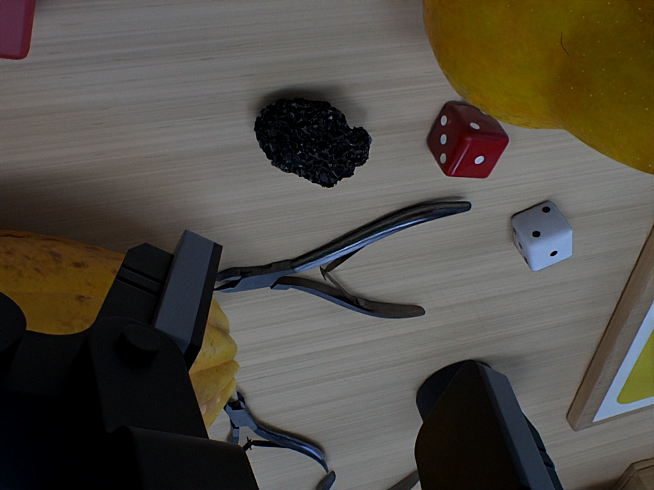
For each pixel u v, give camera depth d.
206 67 0.252
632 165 0.196
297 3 0.247
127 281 0.123
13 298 0.223
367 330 0.382
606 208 0.374
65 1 0.223
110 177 0.270
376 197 0.319
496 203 0.346
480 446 0.135
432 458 0.149
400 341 0.397
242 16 0.244
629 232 0.395
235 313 0.341
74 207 0.274
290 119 0.260
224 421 0.397
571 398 0.506
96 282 0.241
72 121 0.250
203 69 0.252
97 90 0.245
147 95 0.252
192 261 0.129
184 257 0.129
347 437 0.449
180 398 0.095
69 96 0.244
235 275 0.317
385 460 0.484
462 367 0.154
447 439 0.147
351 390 0.415
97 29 0.232
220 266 0.318
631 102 0.189
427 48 0.275
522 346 0.440
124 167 0.269
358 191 0.313
